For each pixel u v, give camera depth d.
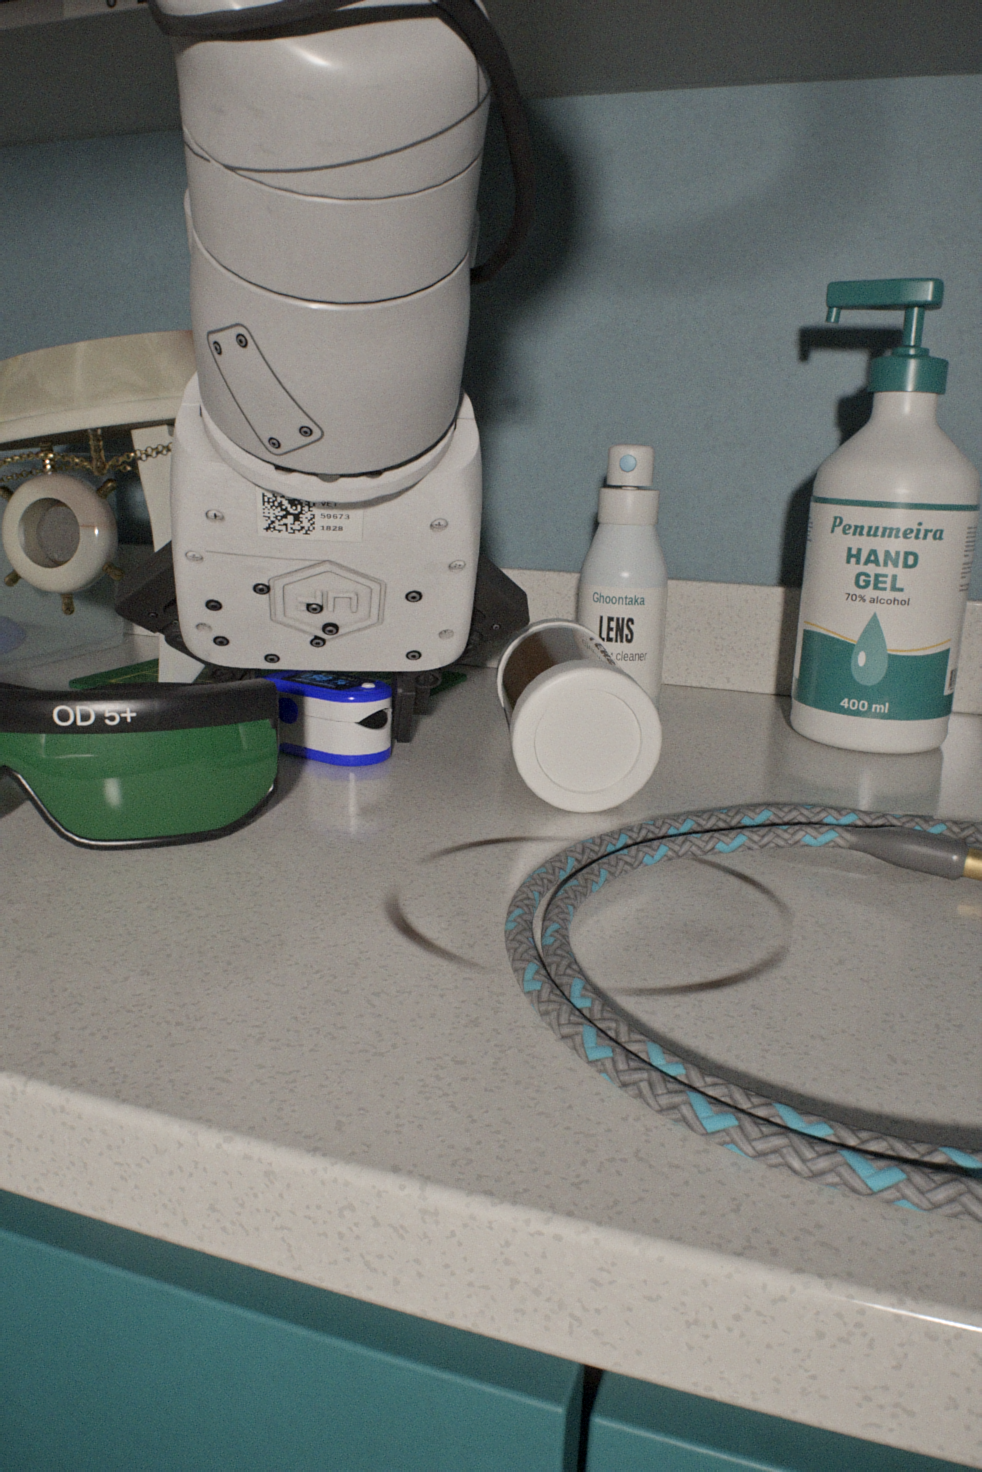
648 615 0.499
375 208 0.226
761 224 0.559
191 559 0.330
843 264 0.551
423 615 0.358
